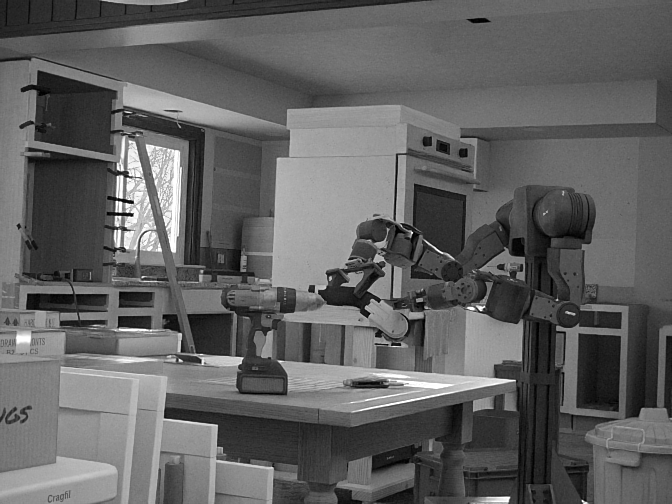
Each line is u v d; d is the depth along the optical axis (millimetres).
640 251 8011
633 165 8060
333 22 4835
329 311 4509
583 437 7465
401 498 5109
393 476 4673
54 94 6786
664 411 3797
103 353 3087
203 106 7426
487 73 7375
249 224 8748
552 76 7388
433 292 2428
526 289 2391
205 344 7836
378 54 6899
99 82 6376
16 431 1444
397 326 2525
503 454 4488
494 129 7960
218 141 8639
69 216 6690
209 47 6895
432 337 4718
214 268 8508
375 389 2501
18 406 1446
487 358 5418
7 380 1428
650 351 7949
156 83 6829
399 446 2527
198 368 2862
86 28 5112
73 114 6708
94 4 5113
